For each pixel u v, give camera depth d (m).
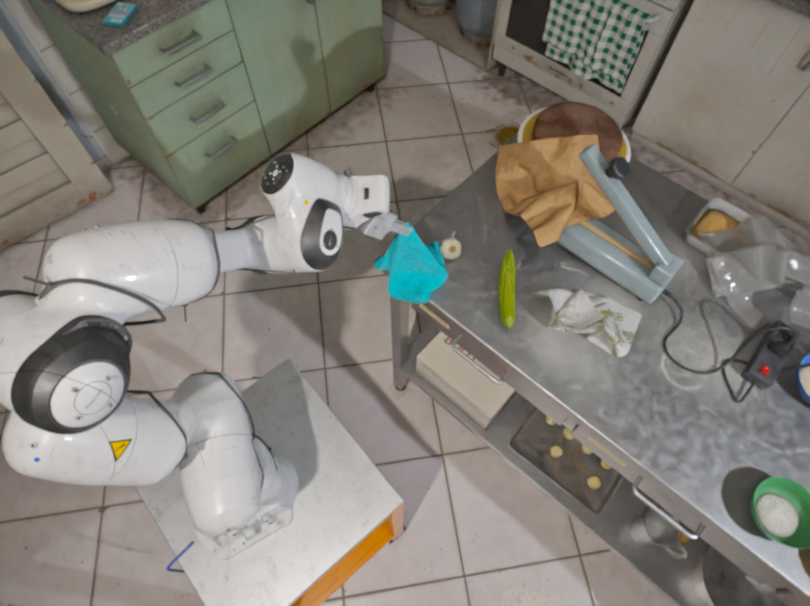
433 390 1.722
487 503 1.780
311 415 1.191
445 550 1.706
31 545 1.687
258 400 1.206
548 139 1.255
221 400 0.806
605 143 1.258
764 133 2.122
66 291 0.539
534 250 1.251
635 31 2.084
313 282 2.194
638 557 1.489
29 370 0.483
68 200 2.270
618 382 1.091
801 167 2.111
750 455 1.022
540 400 1.176
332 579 1.466
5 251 2.240
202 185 2.195
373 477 1.127
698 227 1.274
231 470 0.763
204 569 1.035
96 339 0.517
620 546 1.503
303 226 0.794
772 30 1.871
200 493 0.744
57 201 2.239
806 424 1.054
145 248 0.581
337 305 2.143
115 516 1.736
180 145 1.990
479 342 1.139
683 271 1.230
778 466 1.012
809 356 1.087
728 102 2.138
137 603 1.615
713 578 1.465
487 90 2.801
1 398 0.505
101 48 1.566
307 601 1.438
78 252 0.539
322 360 2.023
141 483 0.676
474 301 1.179
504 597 1.643
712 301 1.191
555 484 1.584
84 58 1.831
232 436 0.793
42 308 0.540
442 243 1.217
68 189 2.236
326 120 2.666
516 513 1.766
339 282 2.197
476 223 1.287
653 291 1.130
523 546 1.716
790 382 1.098
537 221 1.219
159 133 1.889
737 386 1.091
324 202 0.811
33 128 1.977
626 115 2.447
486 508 1.772
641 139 2.597
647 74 2.275
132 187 2.427
